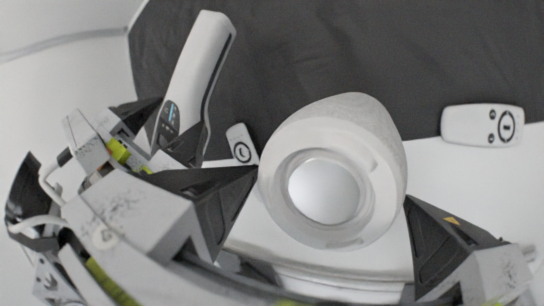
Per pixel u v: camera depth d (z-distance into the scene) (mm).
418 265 58
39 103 220
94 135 90
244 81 286
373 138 65
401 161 68
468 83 133
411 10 142
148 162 158
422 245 62
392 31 164
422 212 70
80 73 347
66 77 302
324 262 325
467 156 155
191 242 52
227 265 464
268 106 276
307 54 225
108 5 292
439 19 127
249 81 282
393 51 172
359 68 195
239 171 94
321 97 235
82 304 67
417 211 74
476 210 156
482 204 149
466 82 134
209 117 353
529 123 73
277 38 237
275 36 237
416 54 159
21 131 158
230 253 425
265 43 247
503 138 104
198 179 72
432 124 173
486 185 142
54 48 232
